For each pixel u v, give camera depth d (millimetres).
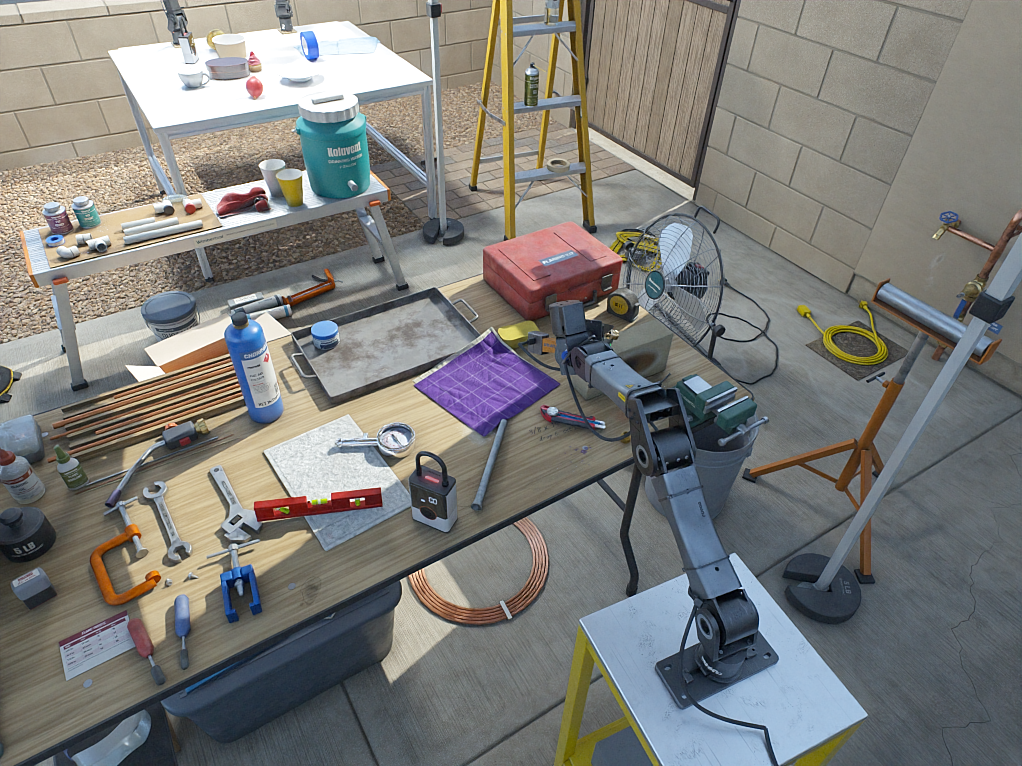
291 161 4120
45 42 3713
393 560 1251
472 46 4988
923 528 2241
